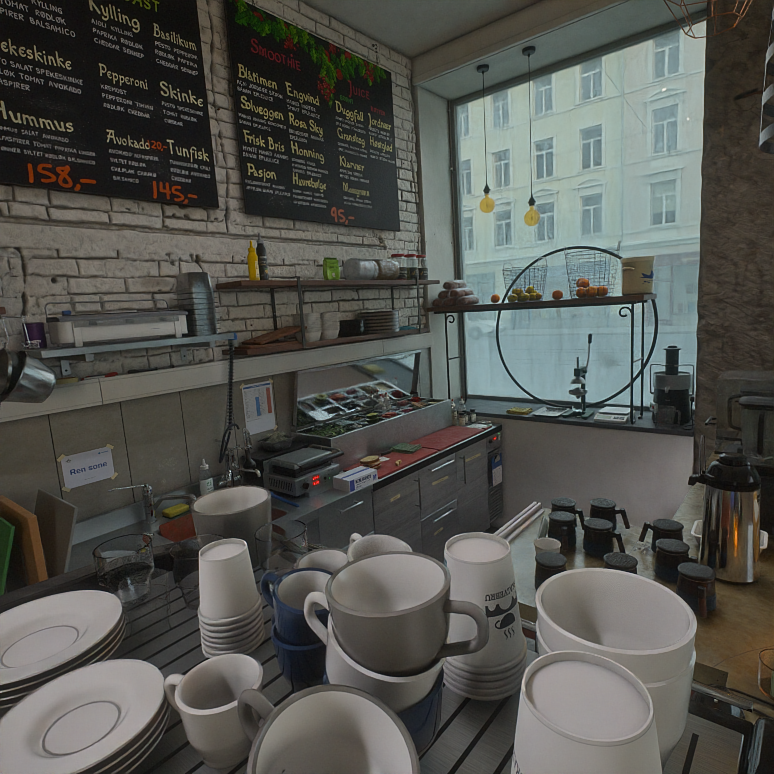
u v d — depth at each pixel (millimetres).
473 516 3744
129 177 2380
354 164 3517
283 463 2713
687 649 323
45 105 2111
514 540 1797
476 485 3756
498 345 4395
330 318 3197
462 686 434
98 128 2269
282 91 3023
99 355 2363
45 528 2028
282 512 2537
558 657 273
